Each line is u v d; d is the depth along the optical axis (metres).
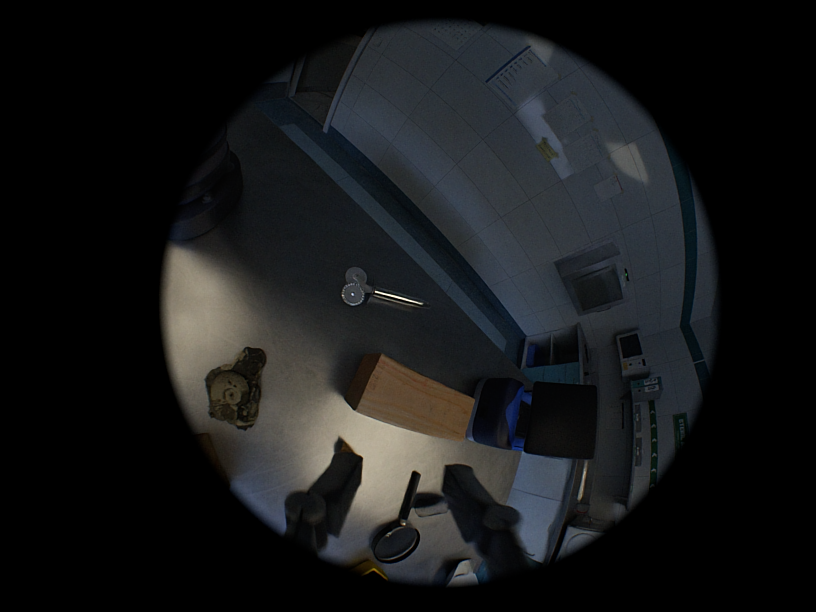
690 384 0.747
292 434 0.183
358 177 1.473
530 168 1.082
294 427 0.190
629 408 1.204
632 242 1.029
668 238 0.804
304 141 1.135
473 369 0.467
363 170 1.535
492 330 2.119
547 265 1.593
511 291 2.007
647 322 1.371
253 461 0.127
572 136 0.781
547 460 1.128
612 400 1.421
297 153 0.290
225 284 0.171
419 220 1.814
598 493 0.848
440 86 0.829
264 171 0.233
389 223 1.574
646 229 0.893
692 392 0.690
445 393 0.283
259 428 0.154
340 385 0.260
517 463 0.476
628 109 0.440
